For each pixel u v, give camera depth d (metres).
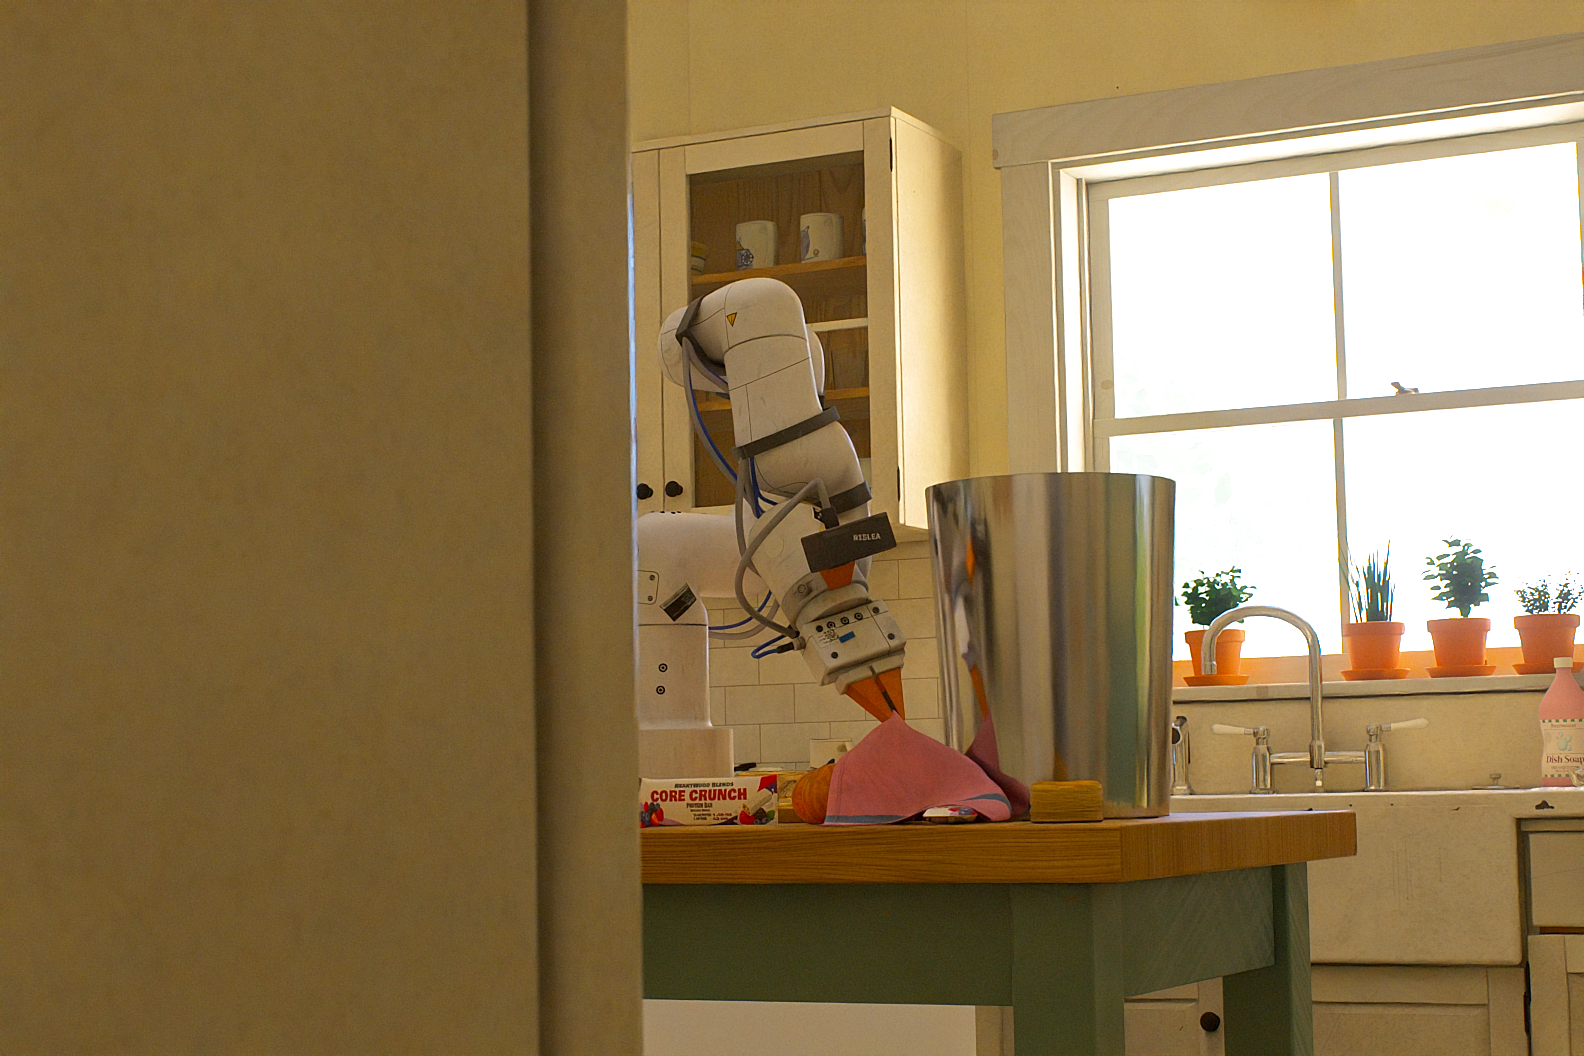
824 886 2.240
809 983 2.240
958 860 2.128
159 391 0.642
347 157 0.715
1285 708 4.761
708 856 2.229
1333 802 4.097
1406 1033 4.064
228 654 0.659
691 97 5.442
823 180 5.279
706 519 2.584
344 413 0.707
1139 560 2.356
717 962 2.280
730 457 5.329
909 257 4.910
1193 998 4.213
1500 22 4.712
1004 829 2.112
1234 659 4.844
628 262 0.846
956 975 2.181
